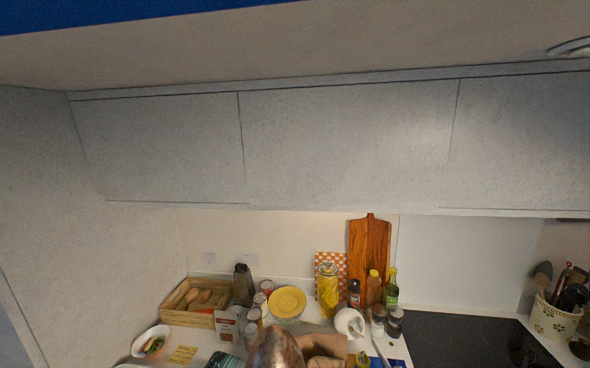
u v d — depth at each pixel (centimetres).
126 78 54.1
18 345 60.1
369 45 36.6
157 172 71.9
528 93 51.5
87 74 49.1
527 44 38.7
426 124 56.2
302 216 109.0
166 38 31.1
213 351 92.5
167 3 24.8
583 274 89.4
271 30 29.7
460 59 46.9
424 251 104.2
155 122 67.0
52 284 65.7
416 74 53.6
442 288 108.4
